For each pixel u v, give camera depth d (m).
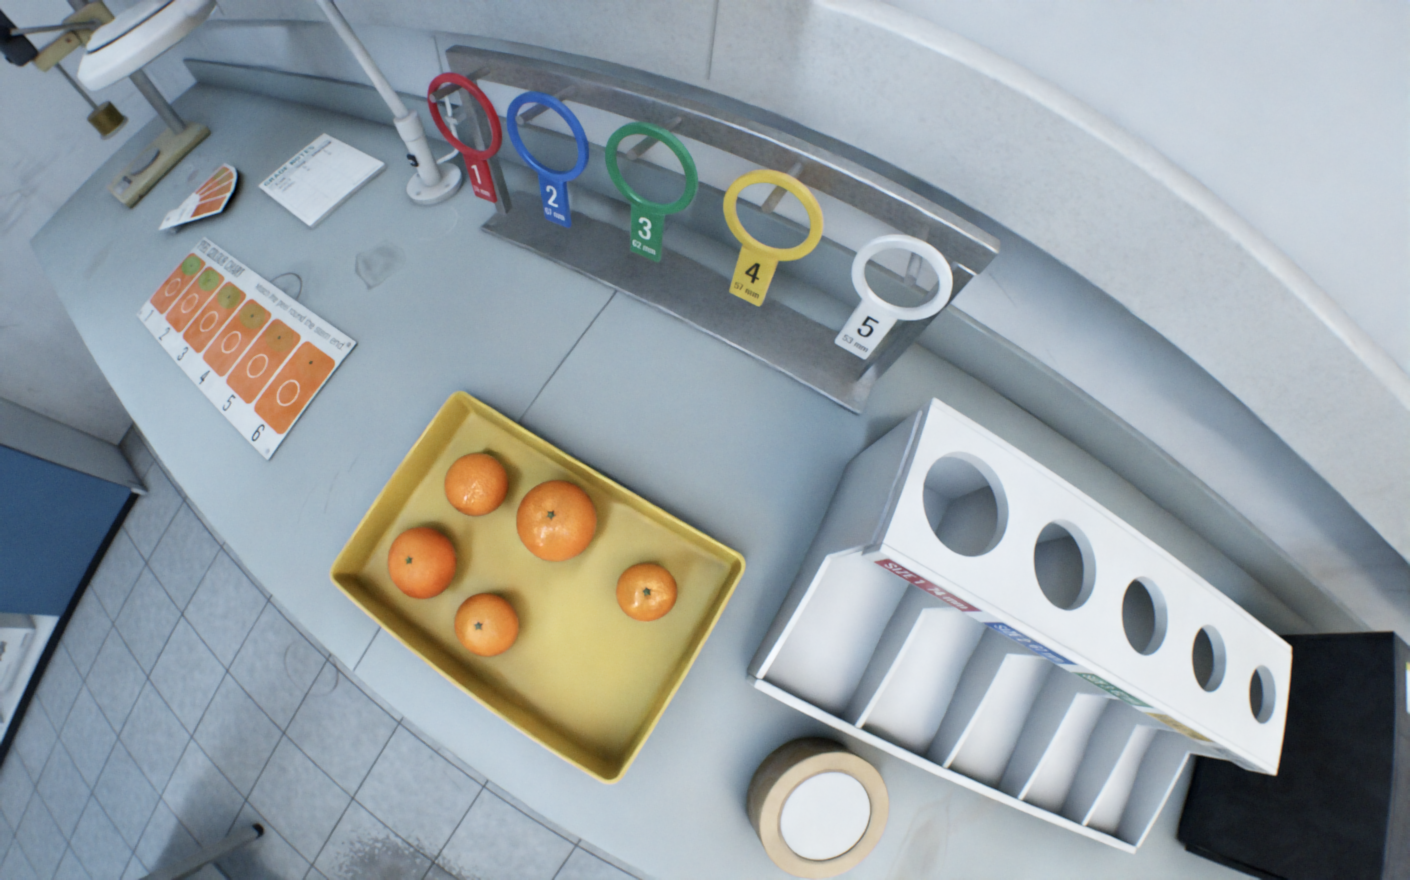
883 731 0.346
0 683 0.877
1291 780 0.197
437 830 1.000
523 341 0.488
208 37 0.634
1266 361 0.203
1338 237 0.142
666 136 0.284
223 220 0.582
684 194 0.321
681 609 0.389
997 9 0.201
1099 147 0.199
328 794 1.014
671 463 0.441
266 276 0.532
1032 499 0.275
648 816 0.329
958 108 0.239
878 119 0.279
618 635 0.381
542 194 0.399
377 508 0.379
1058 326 0.366
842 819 0.287
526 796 0.334
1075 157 0.214
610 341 0.487
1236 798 0.237
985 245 0.260
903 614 0.359
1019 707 0.343
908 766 0.337
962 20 0.220
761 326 0.489
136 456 1.375
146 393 0.470
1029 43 0.206
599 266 0.516
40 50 0.369
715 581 0.398
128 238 0.588
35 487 0.888
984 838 0.305
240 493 0.424
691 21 0.283
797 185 0.267
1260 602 0.363
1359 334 0.151
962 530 0.338
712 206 0.493
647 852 0.317
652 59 0.329
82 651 1.086
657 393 0.466
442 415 0.409
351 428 0.452
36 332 0.948
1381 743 0.142
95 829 0.854
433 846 0.982
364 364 0.480
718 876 0.308
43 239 0.621
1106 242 0.240
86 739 0.971
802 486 0.433
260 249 0.552
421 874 0.947
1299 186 0.145
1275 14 0.101
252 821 0.955
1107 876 0.271
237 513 0.416
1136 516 0.415
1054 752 0.324
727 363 0.479
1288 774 0.203
